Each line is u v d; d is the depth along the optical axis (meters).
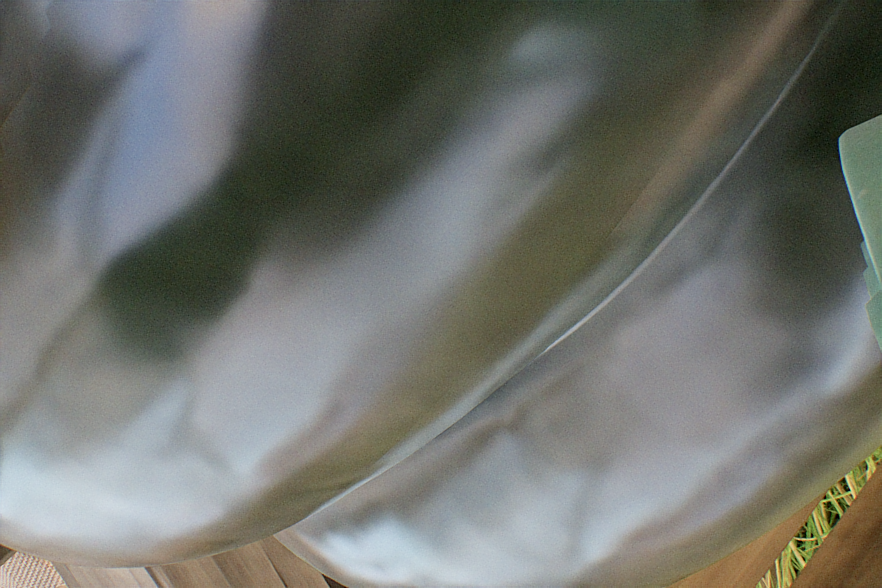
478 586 0.122
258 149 0.081
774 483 0.104
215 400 0.093
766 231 0.090
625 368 0.099
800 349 0.094
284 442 0.095
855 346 0.094
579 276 0.090
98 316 0.090
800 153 0.087
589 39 0.078
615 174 0.084
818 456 0.102
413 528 0.121
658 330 0.096
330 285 0.085
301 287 0.086
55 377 0.095
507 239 0.085
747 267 0.091
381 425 0.096
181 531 0.106
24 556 0.347
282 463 0.097
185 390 0.092
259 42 0.079
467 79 0.078
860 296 0.091
